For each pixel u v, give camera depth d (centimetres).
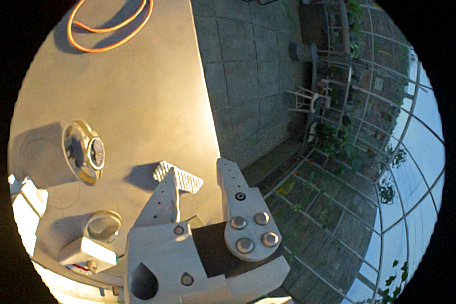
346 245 101.1
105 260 13.5
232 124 130.7
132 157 14.8
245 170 180.2
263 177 165.9
